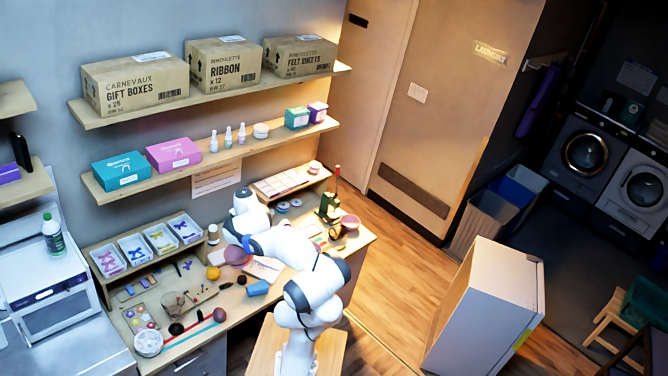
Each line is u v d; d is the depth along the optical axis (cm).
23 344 139.9
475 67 297.7
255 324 258.5
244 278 204.0
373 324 296.5
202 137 192.9
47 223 134.9
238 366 250.0
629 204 411.1
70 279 139.9
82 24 126.8
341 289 265.7
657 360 174.9
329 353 178.9
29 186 124.6
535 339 311.3
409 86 342.7
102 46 136.2
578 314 341.6
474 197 352.8
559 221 454.5
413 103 345.7
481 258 243.2
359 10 350.8
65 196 155.9
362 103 383.9
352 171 422.2
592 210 448.7
